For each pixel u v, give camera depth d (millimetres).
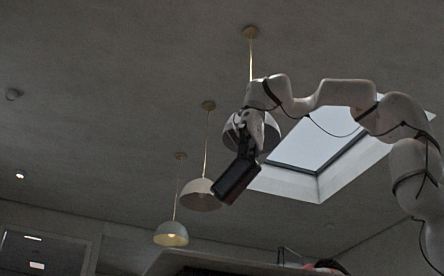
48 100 3088
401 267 4547
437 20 2279
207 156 3685
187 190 2503
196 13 2352
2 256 6873
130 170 3964
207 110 3085
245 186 1077
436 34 2370
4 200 4711
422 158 862
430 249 827
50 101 3097
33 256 6694
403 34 2393
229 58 2651
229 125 1156
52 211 4880
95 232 4952
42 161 3897
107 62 2720
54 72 2817
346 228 4997
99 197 4521
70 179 4188
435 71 2639
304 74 2744
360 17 2311
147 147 3600
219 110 3117
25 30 2486
